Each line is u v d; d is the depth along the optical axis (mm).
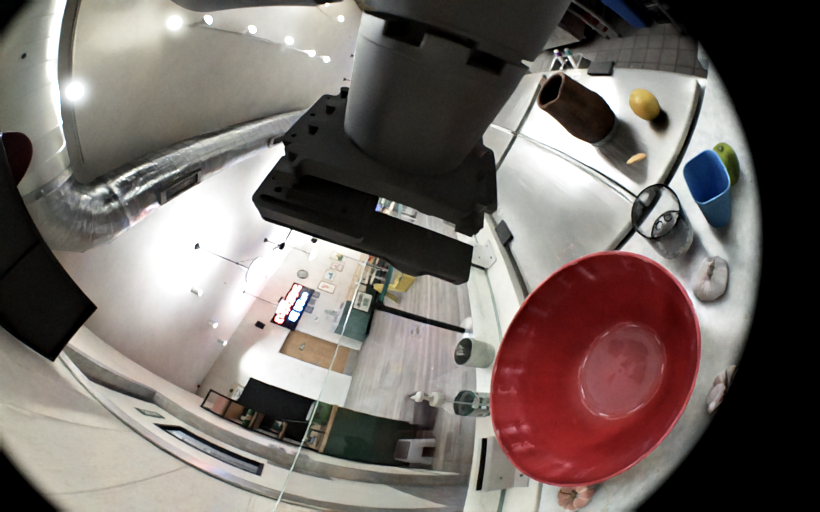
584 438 111
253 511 147
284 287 7217
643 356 114
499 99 51
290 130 97
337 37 3786
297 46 2820
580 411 159
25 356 109
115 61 771
